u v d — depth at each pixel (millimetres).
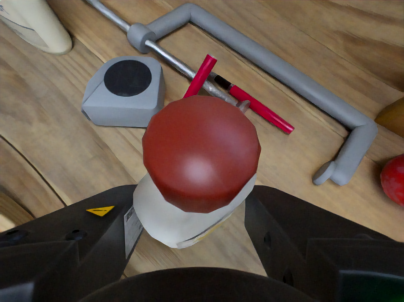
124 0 332
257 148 66
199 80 246
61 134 243
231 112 69
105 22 312
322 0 296
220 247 213
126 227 92
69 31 302
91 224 76
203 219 93
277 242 79
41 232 71
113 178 230
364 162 261
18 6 236
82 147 240
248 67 301
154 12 328
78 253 55
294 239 69
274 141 261
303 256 60
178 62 269
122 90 220
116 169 234
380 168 259
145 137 64
